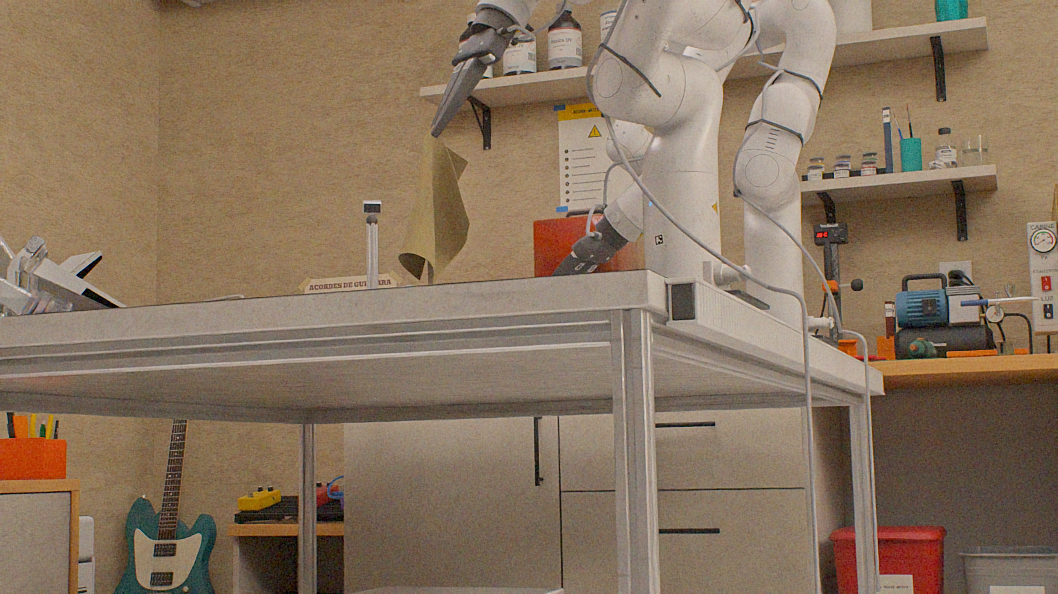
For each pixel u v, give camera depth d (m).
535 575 3.078
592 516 3.048
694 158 1.669
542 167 3.819
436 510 3.179
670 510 2.988
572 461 3.078
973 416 3.341
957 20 3.274
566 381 2.264
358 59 4.062
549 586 3.064
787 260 2.247
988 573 2.807
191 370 1.855
